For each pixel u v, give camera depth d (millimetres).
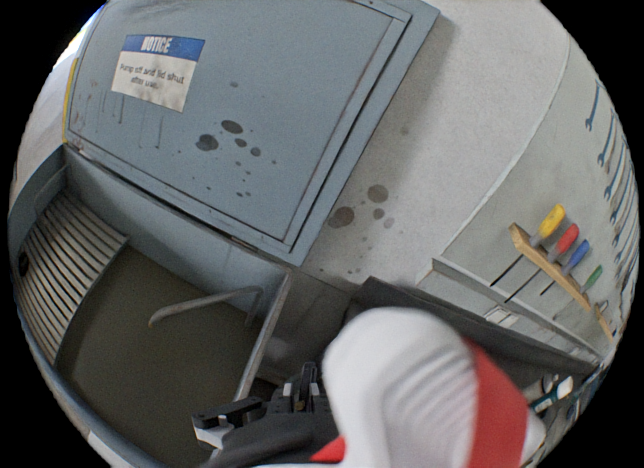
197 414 117
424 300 603
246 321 681
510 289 554
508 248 490
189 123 447
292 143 441
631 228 289
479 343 672
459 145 422
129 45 347
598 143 269
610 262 400
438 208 507
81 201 647
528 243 418
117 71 385
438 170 461
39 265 399
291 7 309
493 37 279
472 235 495
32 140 1232
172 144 476
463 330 645
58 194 574
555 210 367
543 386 439
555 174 363
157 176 525
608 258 398
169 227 589
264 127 433
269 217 529
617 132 196
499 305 572
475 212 472
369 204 538
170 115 441
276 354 1042
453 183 468
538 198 405
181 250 630
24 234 376
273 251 574
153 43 351
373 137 455
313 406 172
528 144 356
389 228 561
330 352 57
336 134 417
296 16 318
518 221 448
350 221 572
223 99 414
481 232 486
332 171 456
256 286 563
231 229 563
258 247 576
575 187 357
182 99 420
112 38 326
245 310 721
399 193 509
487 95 352
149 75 393
